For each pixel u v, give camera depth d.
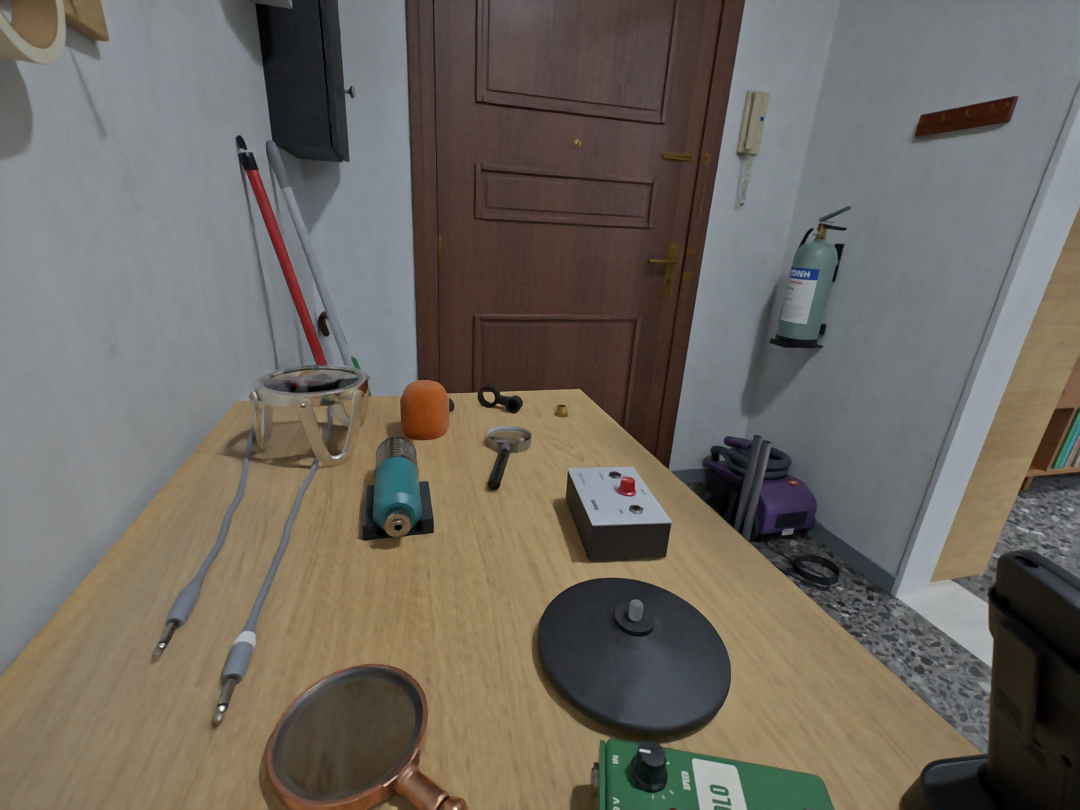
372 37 1.539
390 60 1.569
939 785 0.266
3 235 0.363
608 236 1.940
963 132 1.488
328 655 0.349
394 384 1.918
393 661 0.347
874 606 1.692
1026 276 1.385
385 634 0.369
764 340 2.297
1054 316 1.524
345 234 1.700
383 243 1.740
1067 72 1.267
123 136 0.532
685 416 2.327
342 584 0.416
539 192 1.812
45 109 0.415
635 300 2.061
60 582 0.406
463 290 1.865
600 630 0.355
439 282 1.833
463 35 1.597
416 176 1.684
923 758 0.304
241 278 0.910
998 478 1.724
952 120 1.503
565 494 0.574
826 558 1.930
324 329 1.760
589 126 1.786
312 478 0.579
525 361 2.019
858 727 0.320
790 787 0.248
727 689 0.327
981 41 1.440
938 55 1.549
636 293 2.052
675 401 2.267
